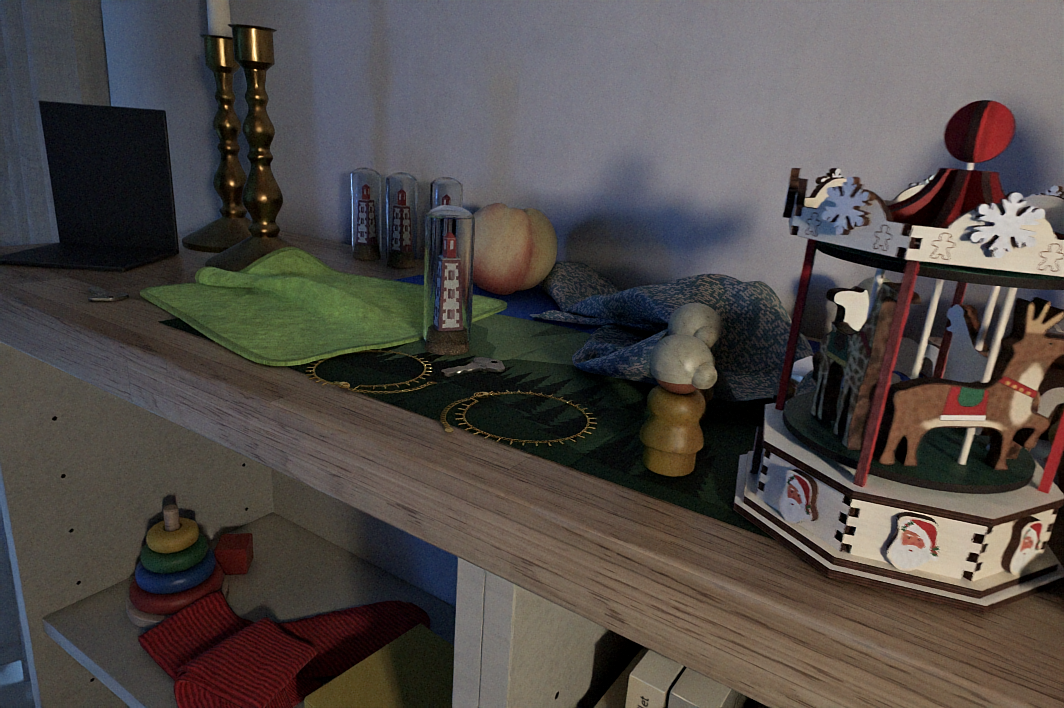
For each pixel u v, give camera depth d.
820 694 0.219
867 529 0.235
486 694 0.367
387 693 0.606
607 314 0.486
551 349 0.462
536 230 0.579
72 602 0.778
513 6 0.640
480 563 0.291
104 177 0.662
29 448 0.708
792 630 0.220
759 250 0.564
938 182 0.239
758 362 0.421
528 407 0.363
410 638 0.672
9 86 0.820
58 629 0.739
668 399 0.289
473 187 0.709
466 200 0.718
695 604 0.237
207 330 0.446
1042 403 0.270
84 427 0.747
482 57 0.670
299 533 0.931
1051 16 0.437
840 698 0.216
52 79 0.782
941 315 0.503
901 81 0.486
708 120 0.564
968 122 0.236
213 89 0.906
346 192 0.812
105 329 0.446
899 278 0.513
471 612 0.360
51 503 0.737
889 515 0.232
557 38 0.623
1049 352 0.230
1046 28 0.439
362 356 0.424
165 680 0.682
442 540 0.301
